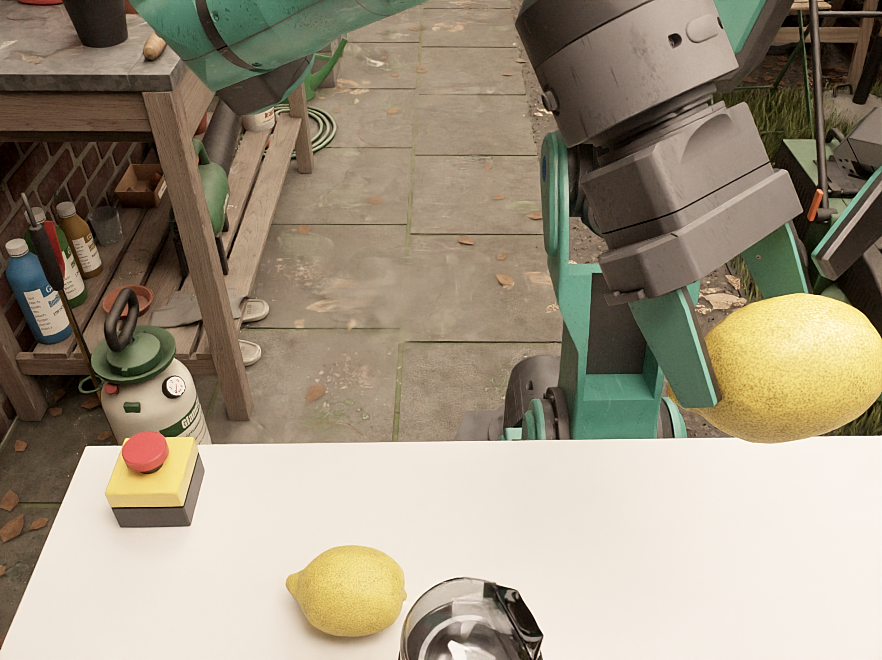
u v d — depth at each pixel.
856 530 0.748
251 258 1.982
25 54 1.342
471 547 0.733
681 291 0.359
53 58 1.330
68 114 1.343
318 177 2.687
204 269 1.547
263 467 0.803
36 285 1.636
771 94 3.055
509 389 1.496
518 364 1.515
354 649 0.658
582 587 0.702
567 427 0.947
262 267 2.300
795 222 2.237
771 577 0.710
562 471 0.800
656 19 0.338
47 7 1.514
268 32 0.446
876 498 0.775
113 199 2.390
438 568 0.716
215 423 1.841
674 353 0.375
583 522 0.754
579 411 0.921
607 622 0.677
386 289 2.223
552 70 0.365
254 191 2.223
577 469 0.802
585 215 0.856
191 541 0.737
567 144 0.387
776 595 0.696
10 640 0.663
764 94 3.195
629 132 0.367
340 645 0.661
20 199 1.871
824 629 0.672
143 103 1.329
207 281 1.567
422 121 3.002
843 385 0.357
